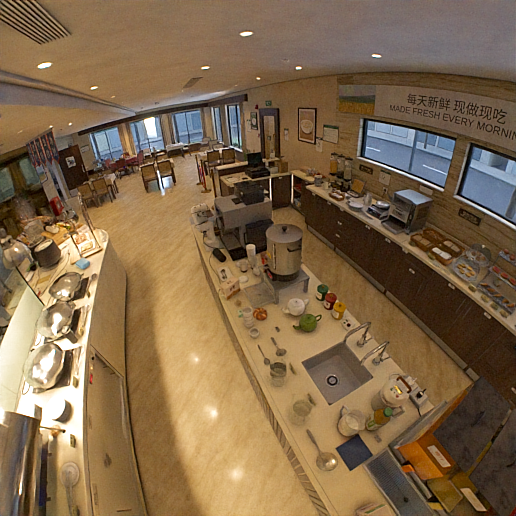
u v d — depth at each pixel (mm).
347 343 1458
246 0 699
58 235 2899
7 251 1186
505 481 297
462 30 629
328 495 725
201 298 3102
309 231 4373
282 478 1350
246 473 1398
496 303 1501
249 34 1211
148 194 6811
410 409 1015
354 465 825
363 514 558
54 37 558
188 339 2559
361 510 600
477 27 543
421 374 1936
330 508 670
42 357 1202
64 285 1890
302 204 4752
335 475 804
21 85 891
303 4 742
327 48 1564
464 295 1737
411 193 2504
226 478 1361
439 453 474
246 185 2230
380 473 765
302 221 4707
